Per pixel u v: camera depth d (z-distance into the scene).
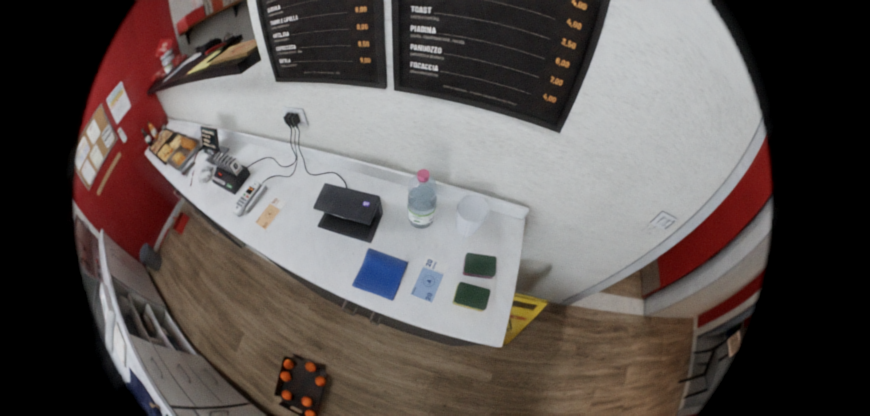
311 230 0.751
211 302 1.269
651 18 0.188
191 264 1.418
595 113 0.439
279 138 0.947
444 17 0.394
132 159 0.925
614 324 1.284
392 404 1.055
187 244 1.524
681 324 1.087
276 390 0.967
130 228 0.973
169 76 0.793
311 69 0.594
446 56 0.471
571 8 0.278
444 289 0.660
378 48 0.488
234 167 0.795
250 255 1.564
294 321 1.321
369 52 0.512
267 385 1.000
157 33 0.629
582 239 0.816
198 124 1.083
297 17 0.449
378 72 0.545
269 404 0.910
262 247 0.699
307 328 1.305
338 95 0.663
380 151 0.814
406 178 0.833
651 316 1.247
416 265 0.701
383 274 0.669
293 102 0.737
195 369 0.669
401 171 0.864
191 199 0.795
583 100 0.431
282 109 0.770
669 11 0.139
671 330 1.092
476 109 0.568
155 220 1.371
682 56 0.193
